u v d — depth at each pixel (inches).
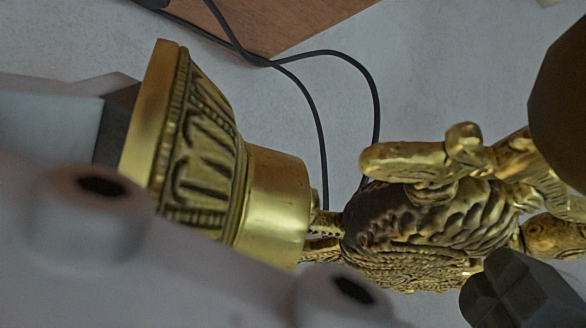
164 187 2.05
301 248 3.01
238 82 15.10
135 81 2.66
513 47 25.18
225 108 2.71
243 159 2.85
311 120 16.95
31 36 11.52
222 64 14.73
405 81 19.99
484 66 23.57
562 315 2.39
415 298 20.76
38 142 2.02
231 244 2.78
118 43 12.79
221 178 2.41
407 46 20.01
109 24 12.63
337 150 17.74
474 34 22.97
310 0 9.87
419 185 2.68
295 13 10.67
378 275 3.76
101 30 12.51
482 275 3.09
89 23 12.32
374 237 3.26
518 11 25.37
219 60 14.67
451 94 21.97
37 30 11.60
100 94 2.23
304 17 10.71
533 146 2.30
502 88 24.63
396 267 3.55
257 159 3.05
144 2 11.83
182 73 2.32
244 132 15.28
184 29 13.94
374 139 12.71
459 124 2.33
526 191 2.77
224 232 2.62
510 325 2.60
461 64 22.39
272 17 11.26
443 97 21.61
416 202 2.86
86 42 12.29
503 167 2.48
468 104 22.82
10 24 11.25
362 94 18.46
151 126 2.02
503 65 24.63
